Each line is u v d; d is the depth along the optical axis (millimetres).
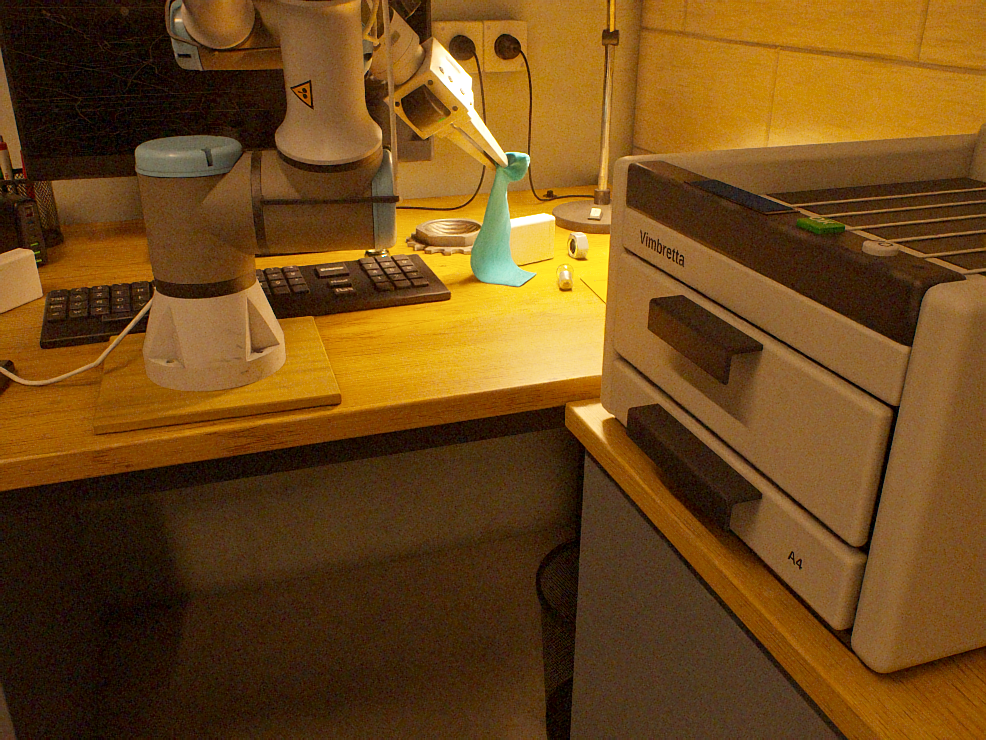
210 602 1696
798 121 1184
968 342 423
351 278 1075
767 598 583
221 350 790
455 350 910
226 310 790
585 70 1548
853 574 511
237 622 1644
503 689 1492
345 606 1686
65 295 1001
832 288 496
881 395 471
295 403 783
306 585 1743
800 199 740
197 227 757
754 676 629
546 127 1565
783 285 540
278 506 1685
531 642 1596
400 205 1469
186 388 795
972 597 502
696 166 728
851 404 488
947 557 481
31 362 881
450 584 1747
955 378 431
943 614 499
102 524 1586
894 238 633
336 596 1713
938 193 756
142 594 1665
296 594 1718
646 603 781
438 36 1397
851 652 537
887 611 490
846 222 673
